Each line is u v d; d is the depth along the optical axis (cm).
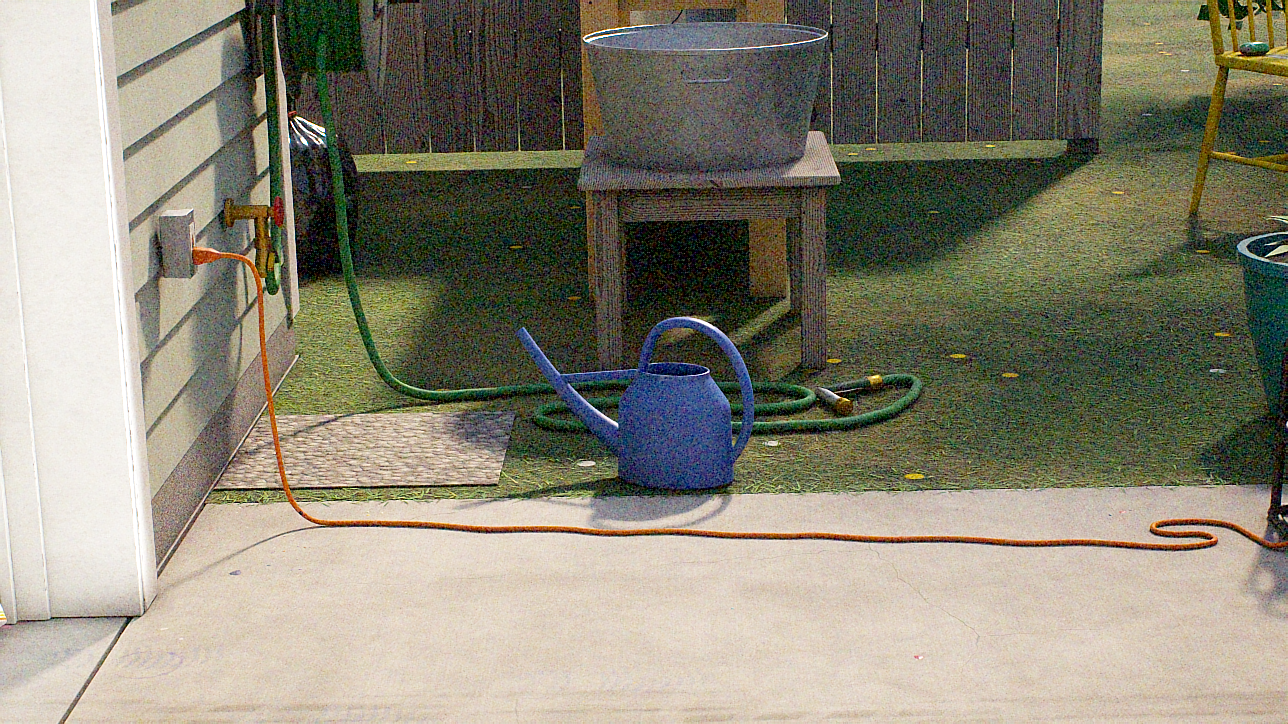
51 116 337.1
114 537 353.1
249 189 468.6
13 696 326.5
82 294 343.7
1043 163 738.4
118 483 351.0
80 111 336.8
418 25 747.3
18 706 322.9
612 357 494.3
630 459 415.3
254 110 471.0
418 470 426.9
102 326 344.9
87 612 356.3
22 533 351.9
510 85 751.7
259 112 475.8
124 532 352.9
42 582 353.9
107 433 349.0
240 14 463.2
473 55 749.5
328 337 532.2
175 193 401.0
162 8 392.6
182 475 398.4
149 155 381.3
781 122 492.2
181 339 402.4
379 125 755.7
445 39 748.3
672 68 482.1
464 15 746.3
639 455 413.6
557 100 752.7
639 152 494.7
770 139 491.9
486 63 750.0
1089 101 750.0
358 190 608.6
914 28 745.0
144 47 376.8
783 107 490.9
